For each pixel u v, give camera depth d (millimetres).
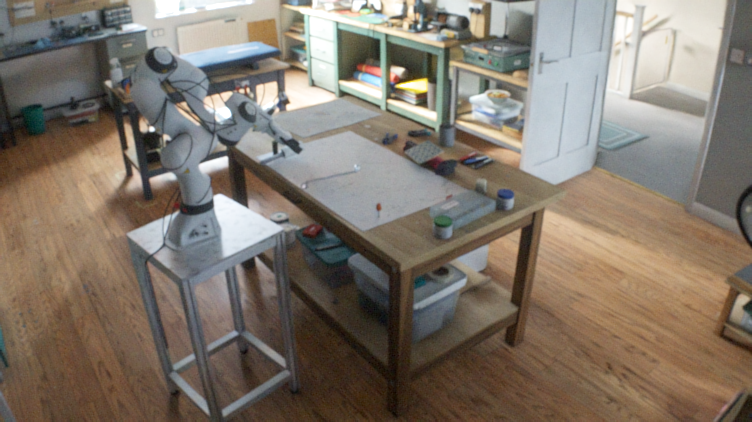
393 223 2169
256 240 2087
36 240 3711
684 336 2789
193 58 4330
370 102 6120
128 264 3463
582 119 4276
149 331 2911
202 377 2121
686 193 4223
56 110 5976
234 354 2772
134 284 3278
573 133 4270
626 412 2373
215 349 2622
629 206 4049
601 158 4810
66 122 5853
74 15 5708
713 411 2324
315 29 6226
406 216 2214
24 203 4201
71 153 5073
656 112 5914
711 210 3800
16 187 4460
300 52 7134
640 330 2855
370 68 5944
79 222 3930
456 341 2483
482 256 3321
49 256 3535
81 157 4981
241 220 2216
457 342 2477
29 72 5645
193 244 2048
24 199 4262
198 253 2012
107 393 2508
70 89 5994
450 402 2487
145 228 2168
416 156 2587
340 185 2451
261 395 2374
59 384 2539
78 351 2753
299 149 2362
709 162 3724
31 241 3699
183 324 2968
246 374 2651
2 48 5344
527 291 2645
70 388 2521
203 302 3137
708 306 2995
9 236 3757
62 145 5261
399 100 5538
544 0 3492
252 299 3164
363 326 2583
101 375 2610
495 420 2384
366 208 2271
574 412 2397
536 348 2778
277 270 2239
